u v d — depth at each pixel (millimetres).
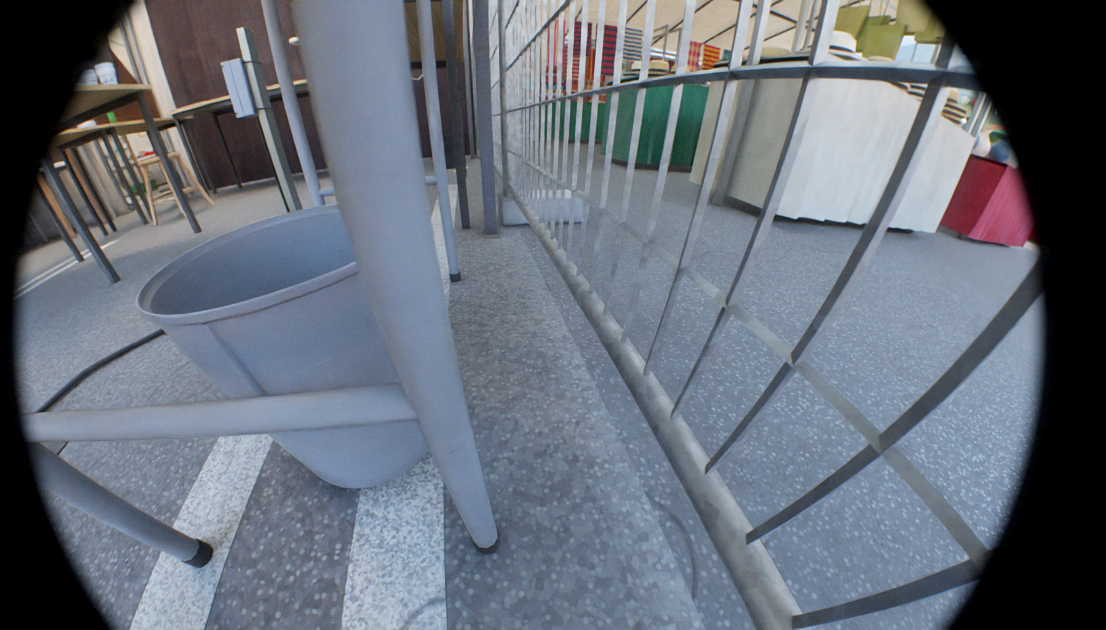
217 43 1802
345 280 182
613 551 271
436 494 318
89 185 1387
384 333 97
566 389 449
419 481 329
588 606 232
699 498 180
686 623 214
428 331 97
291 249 318
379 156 63
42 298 740
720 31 5451
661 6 4807
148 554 215
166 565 212
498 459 356
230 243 262
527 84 559
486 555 269
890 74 61
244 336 157
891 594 70
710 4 4518
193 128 2152
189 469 307
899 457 77
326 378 205
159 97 1895
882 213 76
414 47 1193
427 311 92
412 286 85
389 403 121
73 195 2029
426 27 406
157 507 259
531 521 297
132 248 1162
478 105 743
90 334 538
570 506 310
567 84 345
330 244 339
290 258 321
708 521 169
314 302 172
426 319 94
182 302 207
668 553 266
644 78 198
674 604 228
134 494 263
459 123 832
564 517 301
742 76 119
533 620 224
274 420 113
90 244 694
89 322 585
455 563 262
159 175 5861
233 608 200
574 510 307
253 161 2520
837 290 97
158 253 1036
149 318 137
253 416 111
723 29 5346
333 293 179
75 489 125
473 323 583
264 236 291
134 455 306
